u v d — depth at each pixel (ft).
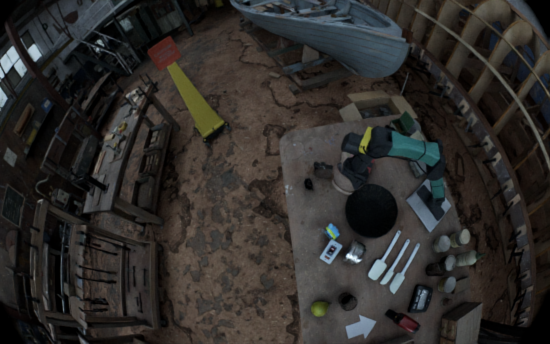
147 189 5.834
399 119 3.178
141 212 5.041
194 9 22.640
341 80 7.714
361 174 2.093
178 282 4.946
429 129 5.695
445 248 1.868
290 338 3.674
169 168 7.259
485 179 3.980
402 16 5.834
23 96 2.990
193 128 8.097
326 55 7.354
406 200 2.572
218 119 7.048
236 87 8.920
